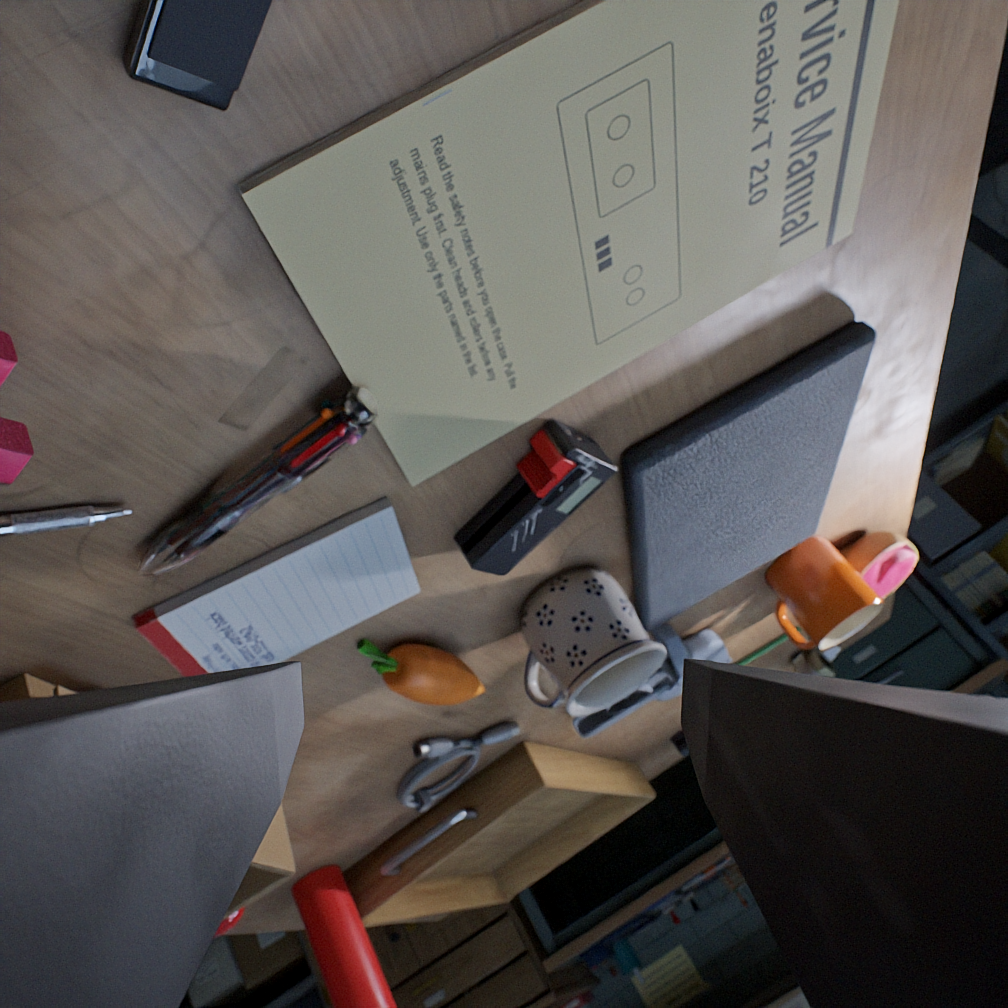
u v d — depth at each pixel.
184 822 0.086
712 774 0.108
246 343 0.362
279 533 0.468
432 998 2.671
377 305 0.373
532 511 0.528
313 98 0.298
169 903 0.084
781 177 0.441
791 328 0.570
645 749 1.261
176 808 0.084
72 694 0.083
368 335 0.384
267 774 0.106
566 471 0.514
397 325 0.388
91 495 0.383
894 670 2.579
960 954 0.063
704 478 0.628
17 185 0.273
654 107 0.366
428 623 0.632
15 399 0.329
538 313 0.428
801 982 0.088
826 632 0.863
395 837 0.971
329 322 0.367
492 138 0.338
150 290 0.322
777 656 1.230
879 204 0.513
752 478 0.670
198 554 0.448
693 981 2.956
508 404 0.471
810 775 0.084
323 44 0.286
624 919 2.527
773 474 0.684
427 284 0.378
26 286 0.298
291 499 0.452
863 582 0.878
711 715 0.108
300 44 0.283
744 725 0.099
